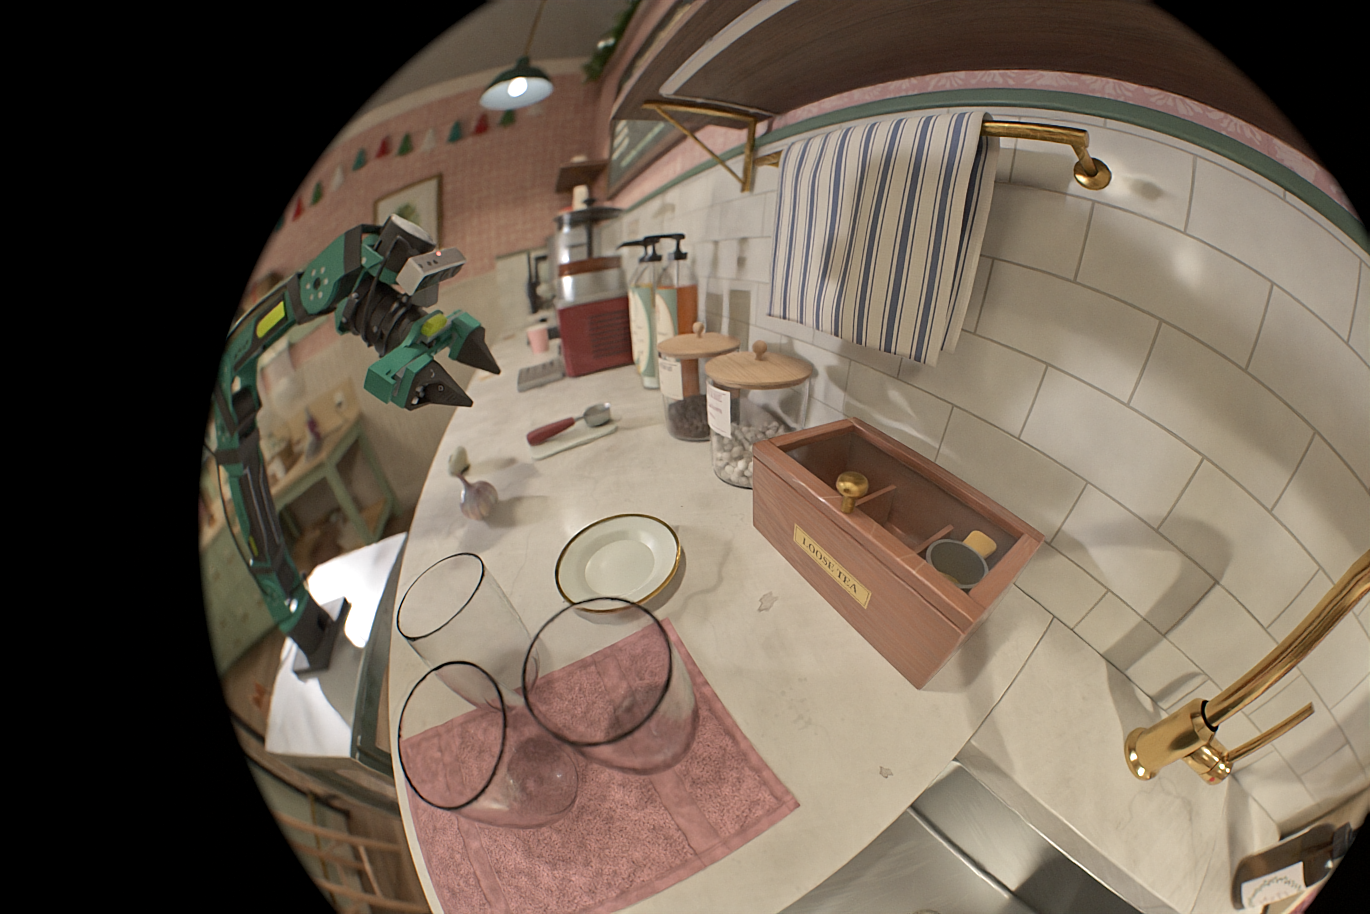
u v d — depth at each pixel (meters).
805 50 0.136
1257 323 0.089
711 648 0.257
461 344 0.222
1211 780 0.120
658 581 0.280
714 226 0.502
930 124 0.146
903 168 0.182
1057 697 0.244
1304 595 0.097
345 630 0.198
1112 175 0.118
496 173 0.760
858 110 0.216
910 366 0.349
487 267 1.113
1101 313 0.187
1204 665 0.185
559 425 0.442
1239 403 0.125
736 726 0.211
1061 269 0.194
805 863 0.149
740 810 0.168
